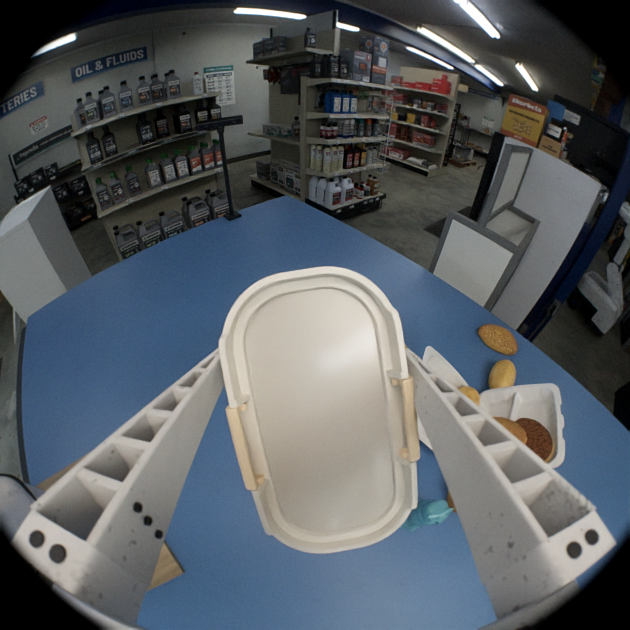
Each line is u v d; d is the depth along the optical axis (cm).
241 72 339.6
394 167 455.1
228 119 76.2
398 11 198.8
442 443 7.8
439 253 96.4
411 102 387.6
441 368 50.3
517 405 44.8
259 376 11.9
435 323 67.8
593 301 170.1
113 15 82.5
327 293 12.2
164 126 161.0
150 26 181.4
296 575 29.4
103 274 79.6
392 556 31.5
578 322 186.4
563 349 164.0
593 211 99.2
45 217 95.1
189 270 80.6
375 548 32.7
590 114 73.5
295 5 168.9
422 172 432.6
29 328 59.7
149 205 214.5
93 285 75.3
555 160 74.8
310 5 175.9
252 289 11.1
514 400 45.0
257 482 10.6
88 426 42.8
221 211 231.2
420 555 31.1
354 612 24.5
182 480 6.6
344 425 12.0
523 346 62.5
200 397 8.7
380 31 245.2
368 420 12.0
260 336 12.0
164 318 66.1
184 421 7.3
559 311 195.9
